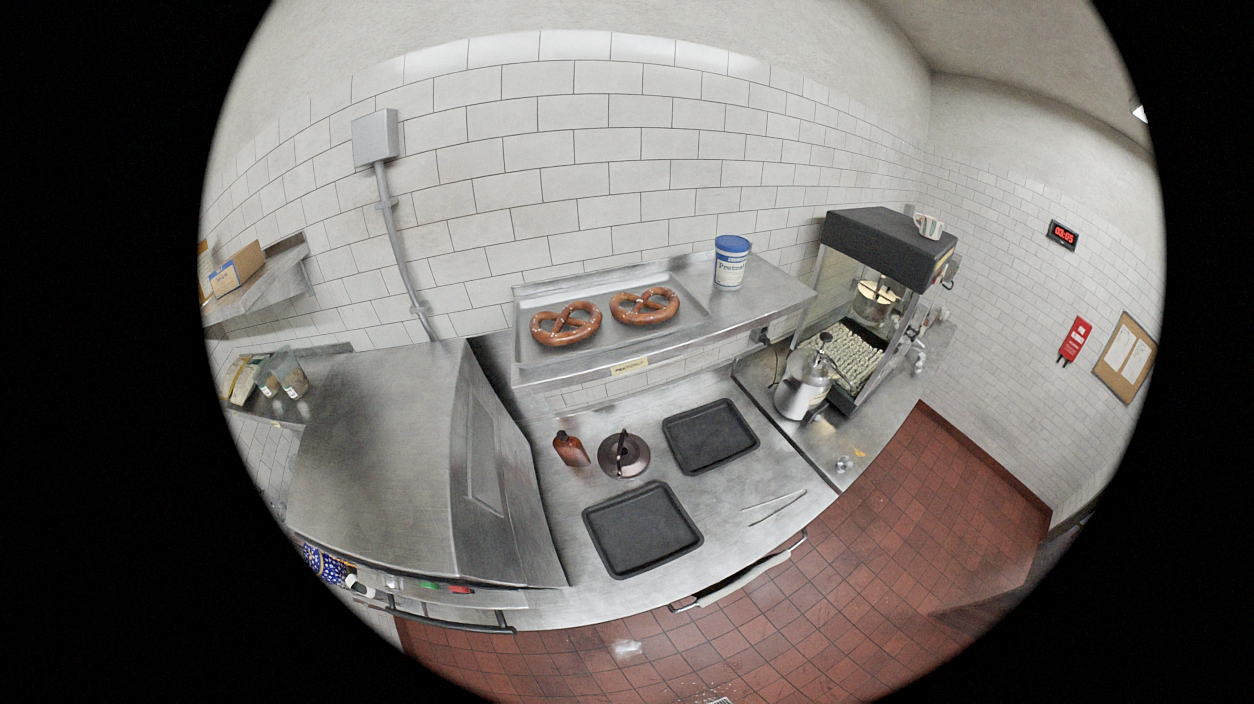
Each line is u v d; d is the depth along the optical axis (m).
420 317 0.457
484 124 0.424
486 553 0.175
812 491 0.632
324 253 0.276
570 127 0.516
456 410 0.342
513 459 0.514
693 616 0.546
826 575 0.668
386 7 0.162
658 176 0.658
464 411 0.372
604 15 0.430
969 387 1.217
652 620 0.515
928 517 0.753
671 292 0.608
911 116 1.168
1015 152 0.783
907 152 1.273
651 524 0.557
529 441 0.763
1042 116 0.489
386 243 0.386
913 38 0.871
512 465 0.488
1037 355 0.693
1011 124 0.747
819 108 0.805
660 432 0.879
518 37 0.375
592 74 0.485
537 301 0.563
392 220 0.365
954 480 0.904
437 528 0.139
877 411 0.889
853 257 0.822
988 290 1.133
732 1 0.522
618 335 0.505
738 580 0.412
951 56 0.820
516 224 0.543
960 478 0.889
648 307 0.575
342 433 0.160
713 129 0.670
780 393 0.938
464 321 0.553
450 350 0.452
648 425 0.904
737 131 0.704
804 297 0.650
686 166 0.681
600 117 0.536
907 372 1.061
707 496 0.654
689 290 0.626
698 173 0.705
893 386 0.998
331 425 0.153
